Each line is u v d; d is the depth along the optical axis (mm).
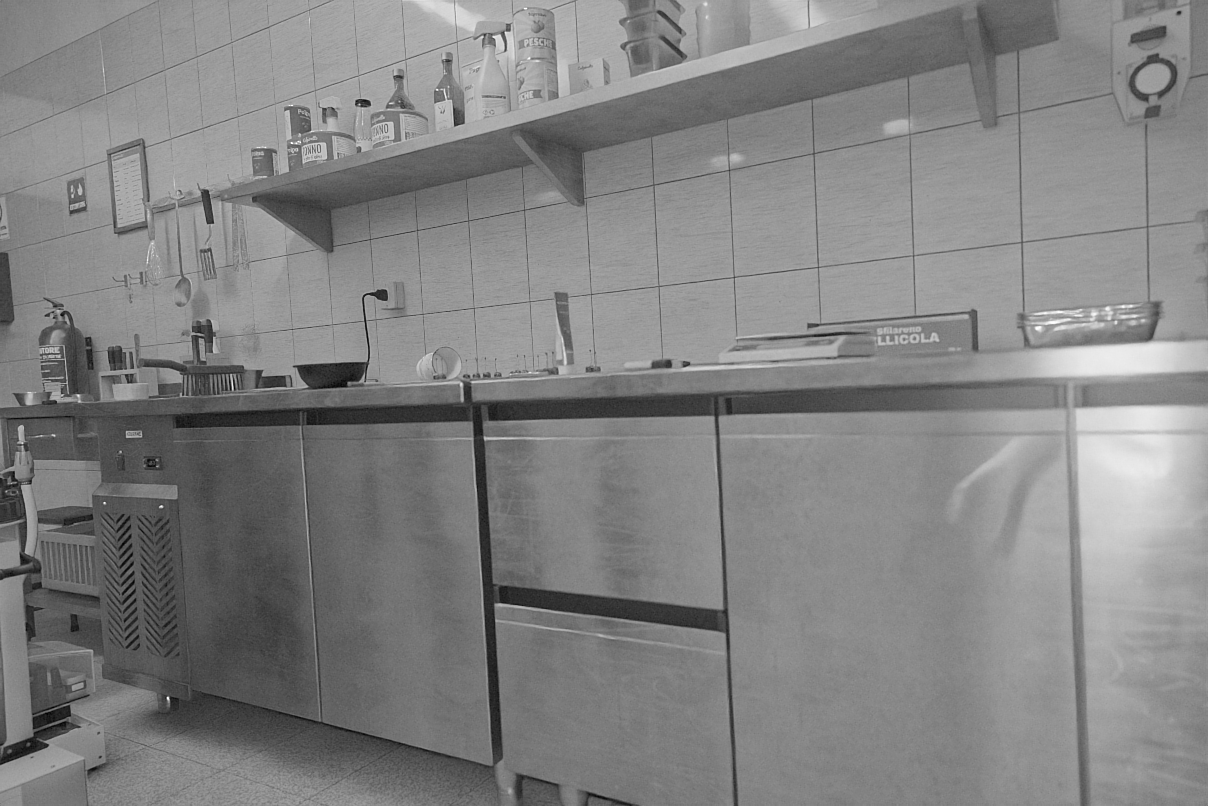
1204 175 1474
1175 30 1450
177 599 2042
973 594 1070
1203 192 1476
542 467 1423
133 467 2160
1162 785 977
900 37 1507
